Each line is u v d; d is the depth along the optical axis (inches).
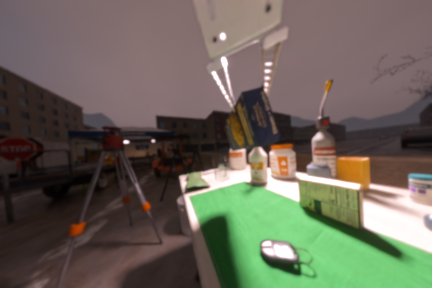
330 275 4.97
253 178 19.93
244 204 12.29
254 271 5.46
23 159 66.62
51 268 30.24
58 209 67.99
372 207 9.72
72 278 27.44
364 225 7.77
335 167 14.81
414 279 4.50
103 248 36.43
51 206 73.20
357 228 7.37
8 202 54.85
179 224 46.93
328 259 5.67
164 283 25.40
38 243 40.10
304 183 10.37
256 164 19.31
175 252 33.52
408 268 4.91
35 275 28.54
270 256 5.83
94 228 47.26
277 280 4.99
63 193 94.50
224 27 4.70
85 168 86.86
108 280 26.62
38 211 66.78
